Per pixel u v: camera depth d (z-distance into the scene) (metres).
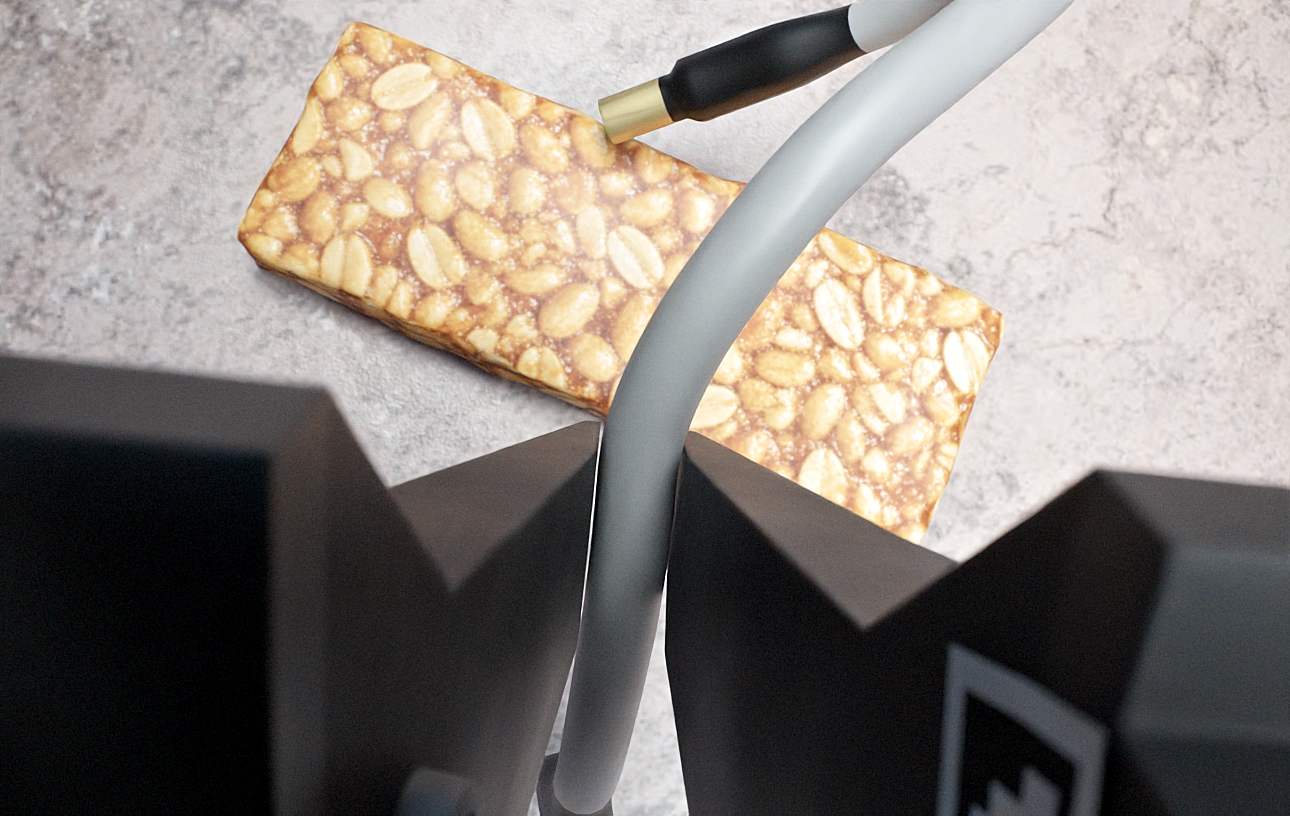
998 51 0.098
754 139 0.202
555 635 0.088
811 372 0.184
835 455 0.183
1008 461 0.201
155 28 0.193
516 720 0.077
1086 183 0.209
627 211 0.184
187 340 0.187
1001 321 0.190
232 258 0.190
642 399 0.098
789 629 0.067
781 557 0.070
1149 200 0.210
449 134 0.181
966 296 0.189
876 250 0.190
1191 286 0.209
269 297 0.190
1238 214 0.212
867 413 0.184
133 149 0.190
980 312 0.189
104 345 0.186
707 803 0.084
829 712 0.060
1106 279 0.207
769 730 0.070
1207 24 0.216
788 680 0.067
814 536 0.074
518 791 0.082
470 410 0.191
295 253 0.177
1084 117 0.210
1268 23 0.218
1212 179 0.212
